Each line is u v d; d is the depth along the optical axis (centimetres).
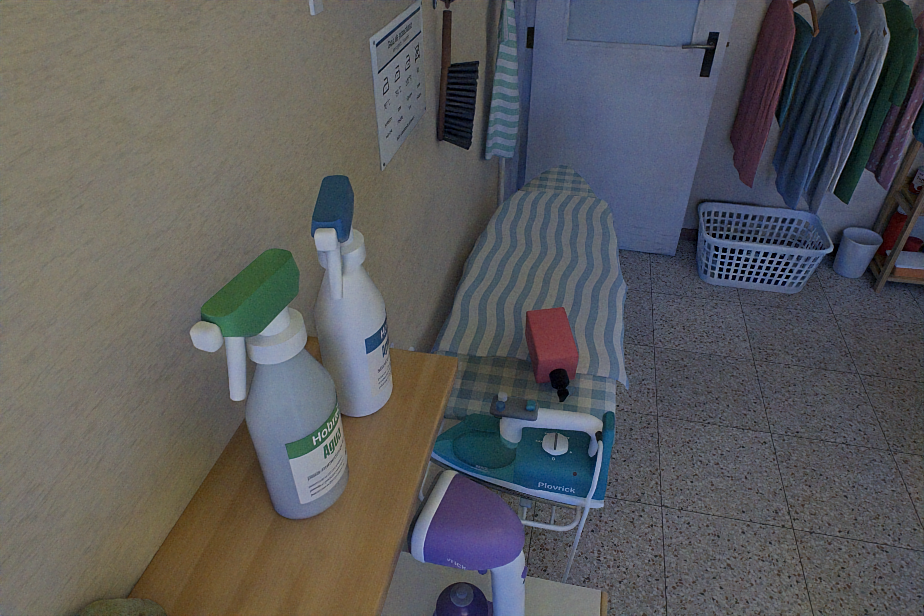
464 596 82.2
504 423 98.2
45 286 36.6
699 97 270.3
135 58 41.4
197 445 54.6
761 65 247.8
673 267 311.4
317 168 71.7
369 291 56.1
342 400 60.6
